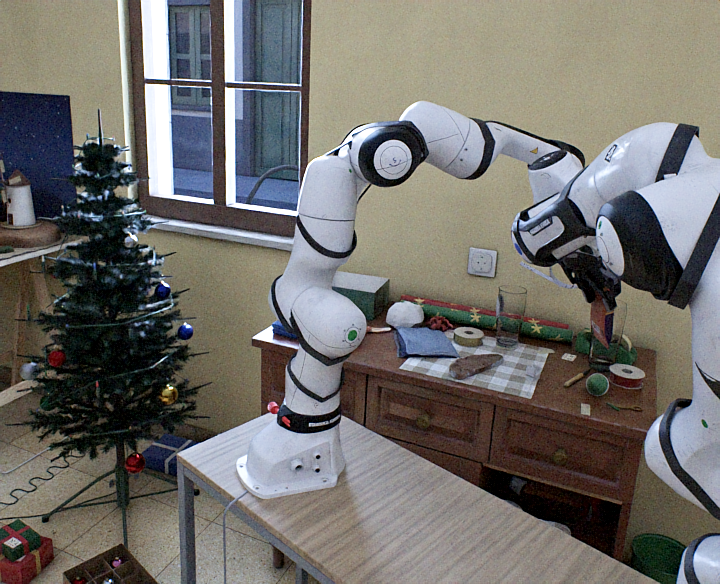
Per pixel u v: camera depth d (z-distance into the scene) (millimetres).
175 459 2437
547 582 1044
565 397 1487
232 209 2357
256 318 2361
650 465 826
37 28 2500
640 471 1880
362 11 1925
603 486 1442
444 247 1984
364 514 1190
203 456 1351
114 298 1939
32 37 2522
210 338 2479
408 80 1913
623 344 1675
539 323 1845
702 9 1559
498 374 1588
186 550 1405
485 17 1779
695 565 781
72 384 1938
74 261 2061
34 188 2707
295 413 1261
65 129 2553
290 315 1224
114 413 2115
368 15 1920
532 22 1730
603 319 1287
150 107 2446
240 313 2388
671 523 1876
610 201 699
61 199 2652
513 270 1907
